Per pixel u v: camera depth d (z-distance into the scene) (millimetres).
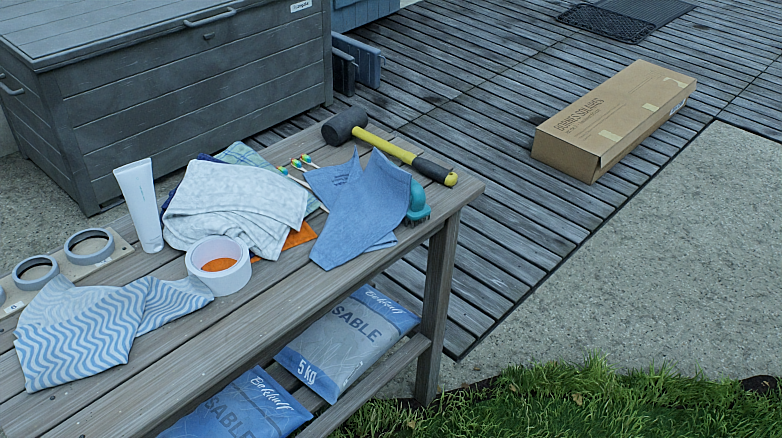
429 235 1253
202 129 2429
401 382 1751
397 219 1131
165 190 2386
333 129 1317
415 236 1144
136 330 921
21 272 1015
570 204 2406
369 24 3682
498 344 1870
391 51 3406
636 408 1722
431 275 1394
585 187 2496
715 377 1807
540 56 3435
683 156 2716
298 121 2802
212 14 2209
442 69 3260
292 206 1097
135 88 2136
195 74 2290
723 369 1831
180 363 898
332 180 1236
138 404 843
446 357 1825
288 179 1171
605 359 1842
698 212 2410
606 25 3775
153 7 2165
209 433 1221
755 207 2450
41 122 2089
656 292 2065
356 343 1414
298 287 1023
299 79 2694
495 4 4024
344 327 1444
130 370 884
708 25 3878
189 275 989
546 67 3328
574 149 2476
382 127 2791
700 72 3356
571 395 1721
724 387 1732
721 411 1726
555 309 1989
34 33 1964
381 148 1314
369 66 2997
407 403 1695
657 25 3820
